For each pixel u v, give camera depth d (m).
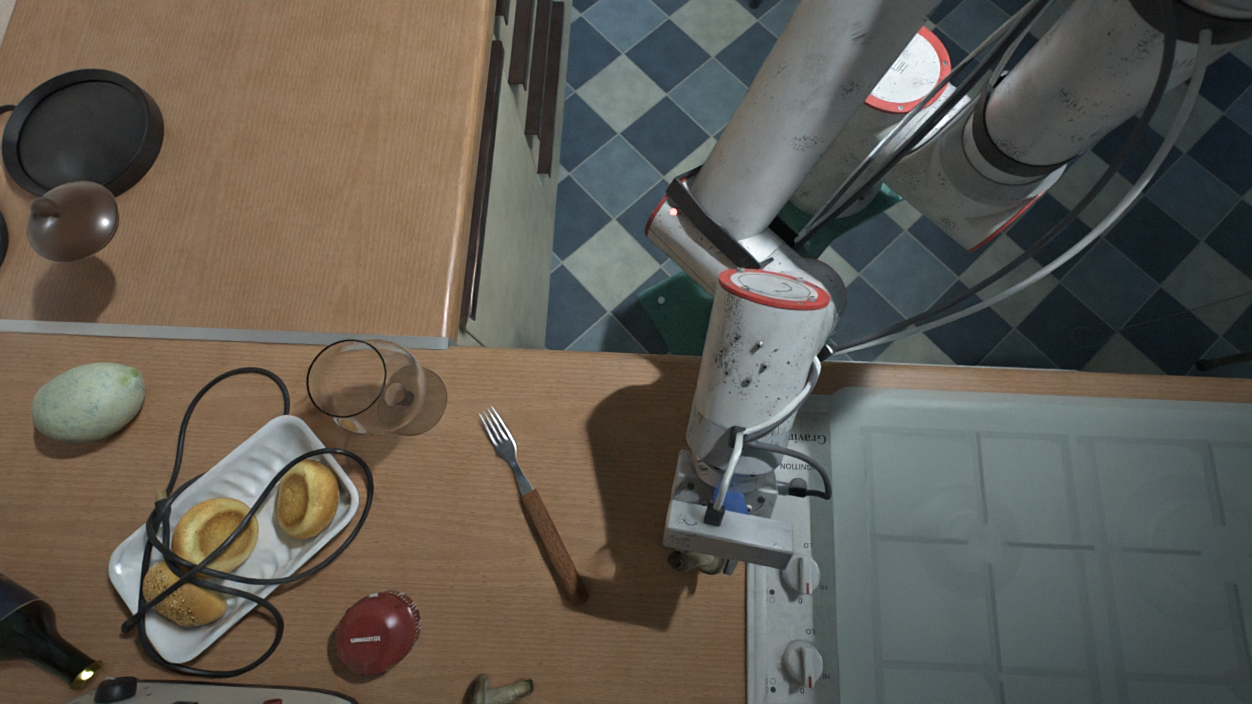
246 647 0.553
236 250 0.648
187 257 0.646
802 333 0.376
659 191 1.658
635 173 1.672
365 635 0.510
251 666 0.544
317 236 0.651
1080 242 0.383
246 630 0.557
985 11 1.791
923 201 0.624
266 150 0.676
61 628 0.558
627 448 0.594
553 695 0.542
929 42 0.598
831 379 0.609
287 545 0.570
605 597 0.562
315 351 0.620
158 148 0.672
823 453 0.585
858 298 1.580
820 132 0.397
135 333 0.625
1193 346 1.543
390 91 0.693
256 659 0.551
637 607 0.559
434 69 0.700
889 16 0.336
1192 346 1.543
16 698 0.545
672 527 0.393
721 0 1.807
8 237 0.651
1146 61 0.350
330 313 0.630
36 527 0.580
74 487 0.589
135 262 0.645
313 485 0.532
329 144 0.677
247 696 0.507
